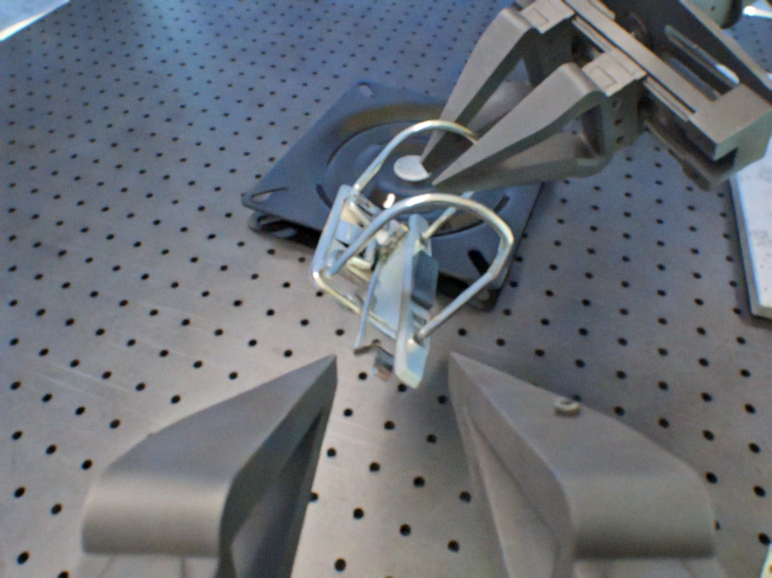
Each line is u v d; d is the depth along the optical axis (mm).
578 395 303
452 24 626
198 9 661
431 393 304
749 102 172
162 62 572
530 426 88
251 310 344
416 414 295
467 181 236
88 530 67
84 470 274
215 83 536
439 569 243
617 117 208
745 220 382
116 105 511
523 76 543
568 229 393
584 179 432
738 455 278
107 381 309
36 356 321
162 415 295
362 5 663
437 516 259
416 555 247
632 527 66
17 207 413
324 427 130
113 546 67
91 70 559
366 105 460
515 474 89
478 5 663
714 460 276
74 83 541
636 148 460
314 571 243
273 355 321
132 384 308
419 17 639
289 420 98
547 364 316
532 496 80
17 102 518
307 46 589
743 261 371
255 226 392
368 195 394
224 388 306
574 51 241
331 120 445
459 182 236
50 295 353
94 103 514
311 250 379
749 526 254
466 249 345
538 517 104
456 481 271
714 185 196
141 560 67
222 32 615
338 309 344
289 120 490
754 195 399
